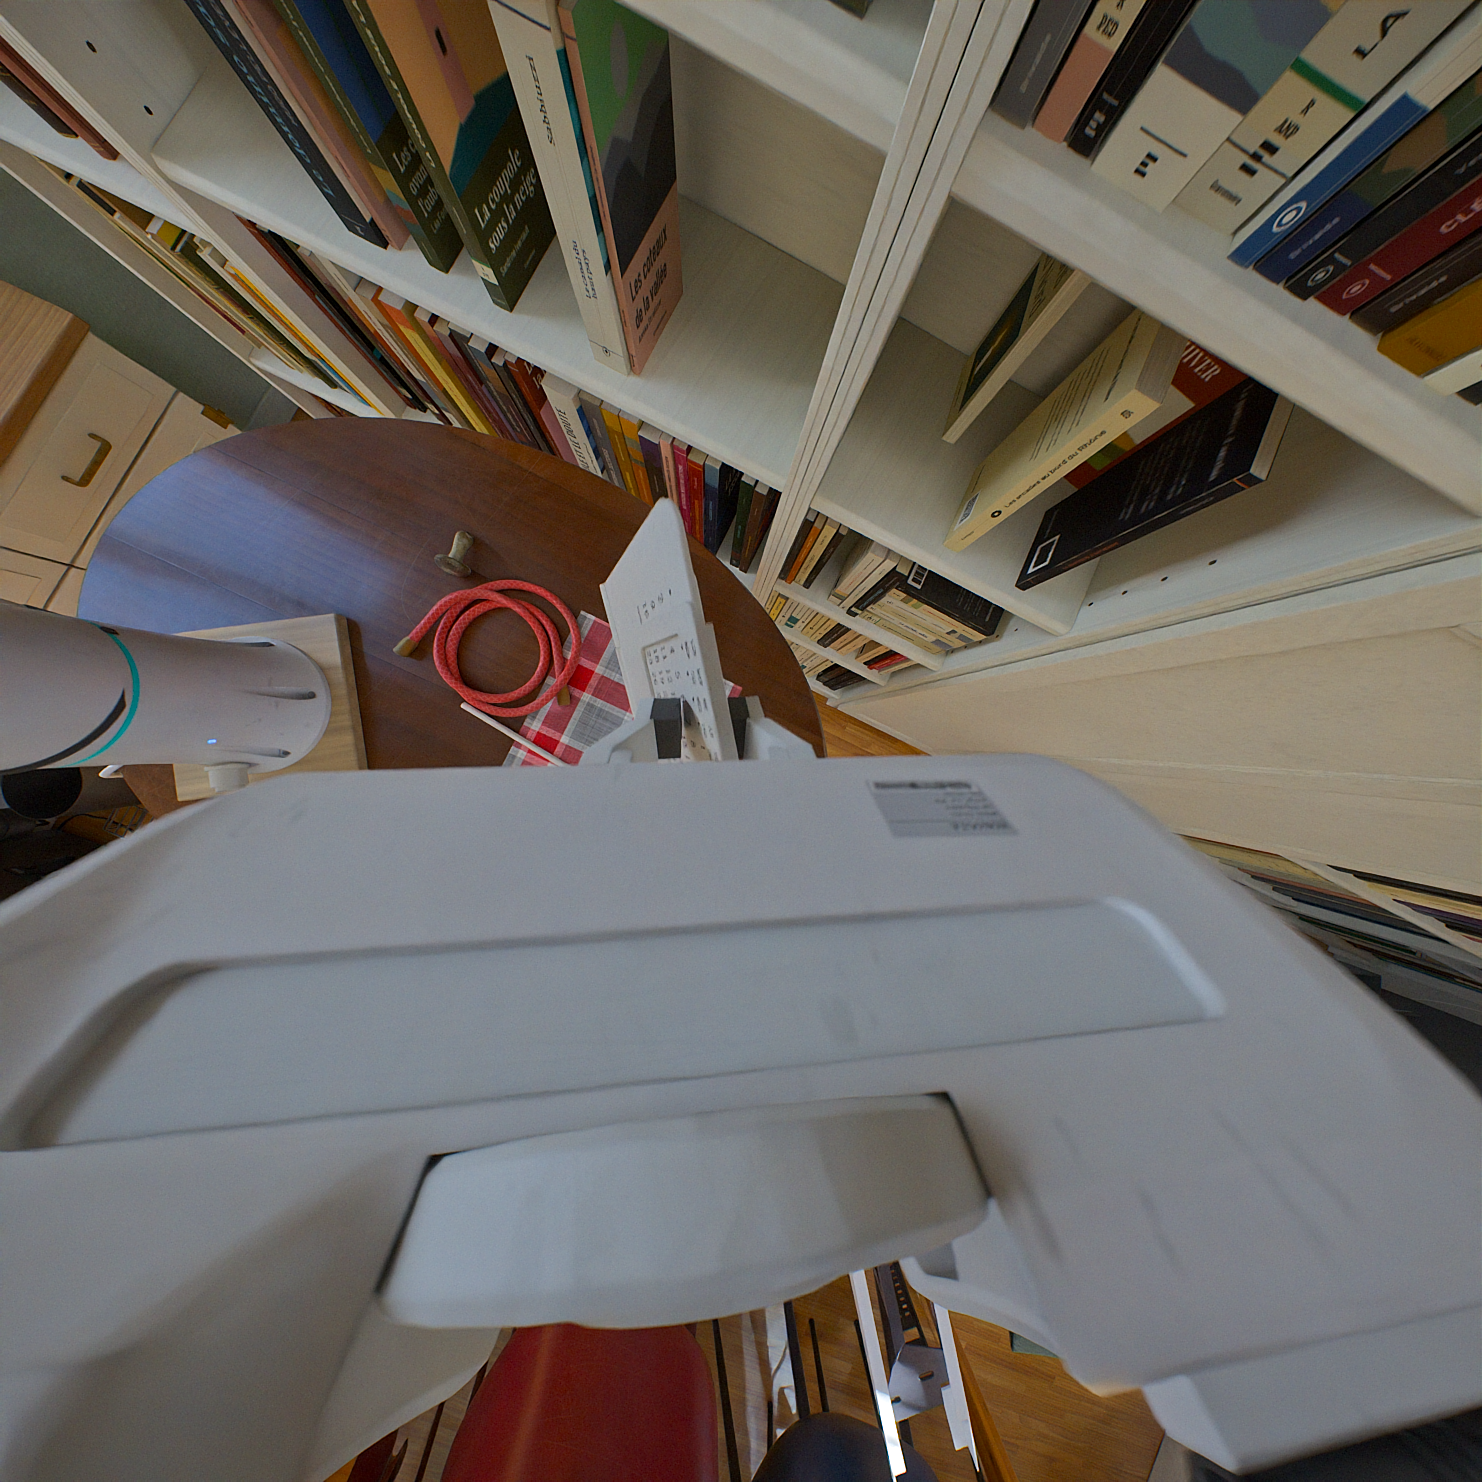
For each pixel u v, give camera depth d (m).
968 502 0.376
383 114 0.277
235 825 0.058
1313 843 0.570
